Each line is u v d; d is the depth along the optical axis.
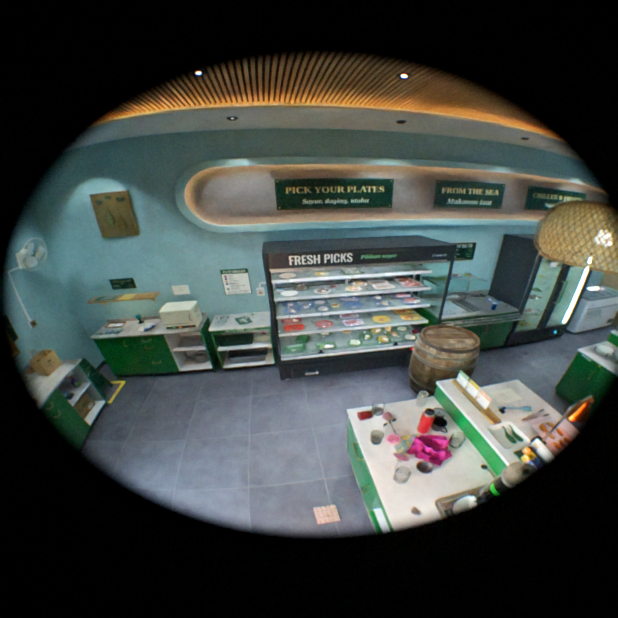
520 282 3.321
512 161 3.010
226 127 2.348
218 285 3.242
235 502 1.736
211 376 3.317
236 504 1.719
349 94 1.747
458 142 2.817
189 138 2.415
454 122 2.208
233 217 2.877
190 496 1.753
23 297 2.257
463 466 1.343
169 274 3.075
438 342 2.599
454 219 3.232
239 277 3.222
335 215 3.042
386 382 3.148
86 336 3.243
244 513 1.640
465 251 3.538
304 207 2.920
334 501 1.760
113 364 3.078
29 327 2.296
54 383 1.997
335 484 1.911
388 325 3.189
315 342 3.345
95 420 2.476
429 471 1.307
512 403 1.802
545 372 3.122
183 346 3.211
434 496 1.174
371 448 1.522
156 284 3.108
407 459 1.382
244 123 2.258
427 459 1.394
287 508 1.702
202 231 2.899
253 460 2.143
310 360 3.053
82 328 3.188
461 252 3.536
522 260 3.243
